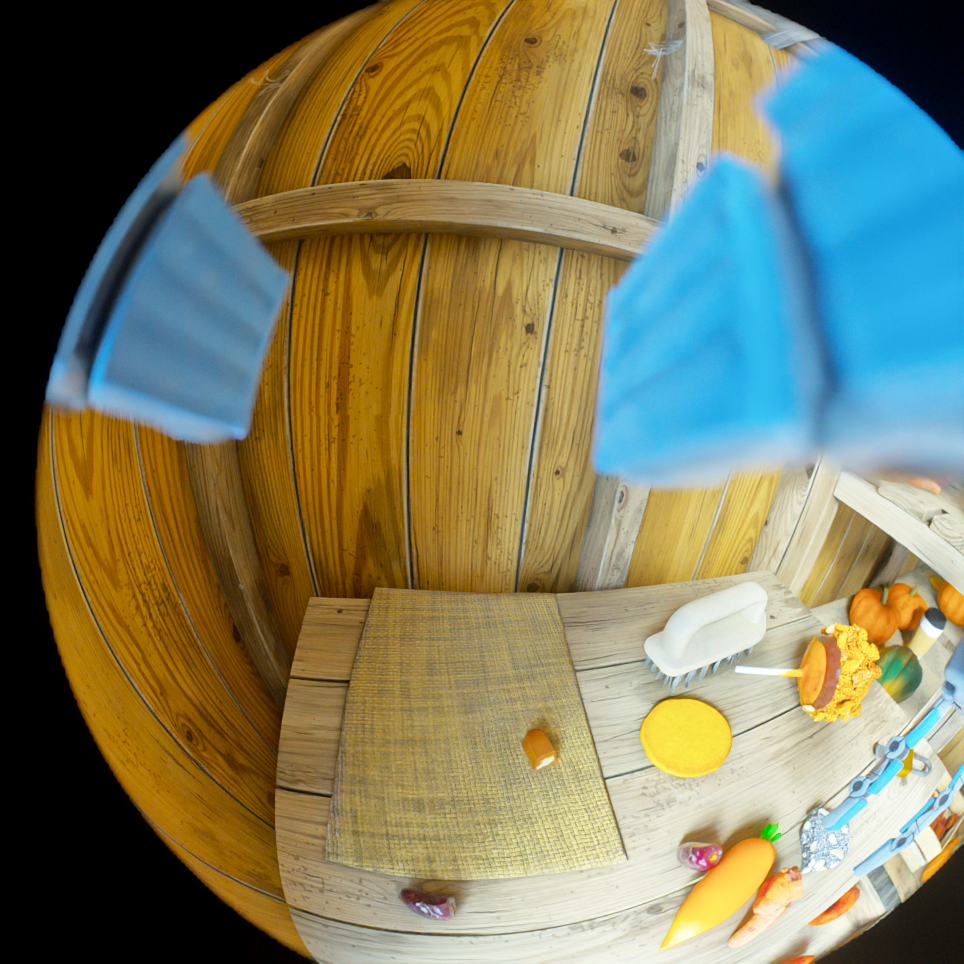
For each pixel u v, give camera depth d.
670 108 0.252
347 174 0.241
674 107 0.245
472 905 0.132
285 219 0.203
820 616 0.633
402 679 0.293
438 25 0.136
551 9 0.147
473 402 0.393
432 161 0.263
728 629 0.365
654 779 0.244
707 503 0.545
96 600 0.093
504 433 0.418
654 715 0.290
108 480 0.125
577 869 0.167
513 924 0.122
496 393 0.396
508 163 0.284
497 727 0.272
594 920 0.130
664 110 0.262
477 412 0.399
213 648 0.282
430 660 0.321
